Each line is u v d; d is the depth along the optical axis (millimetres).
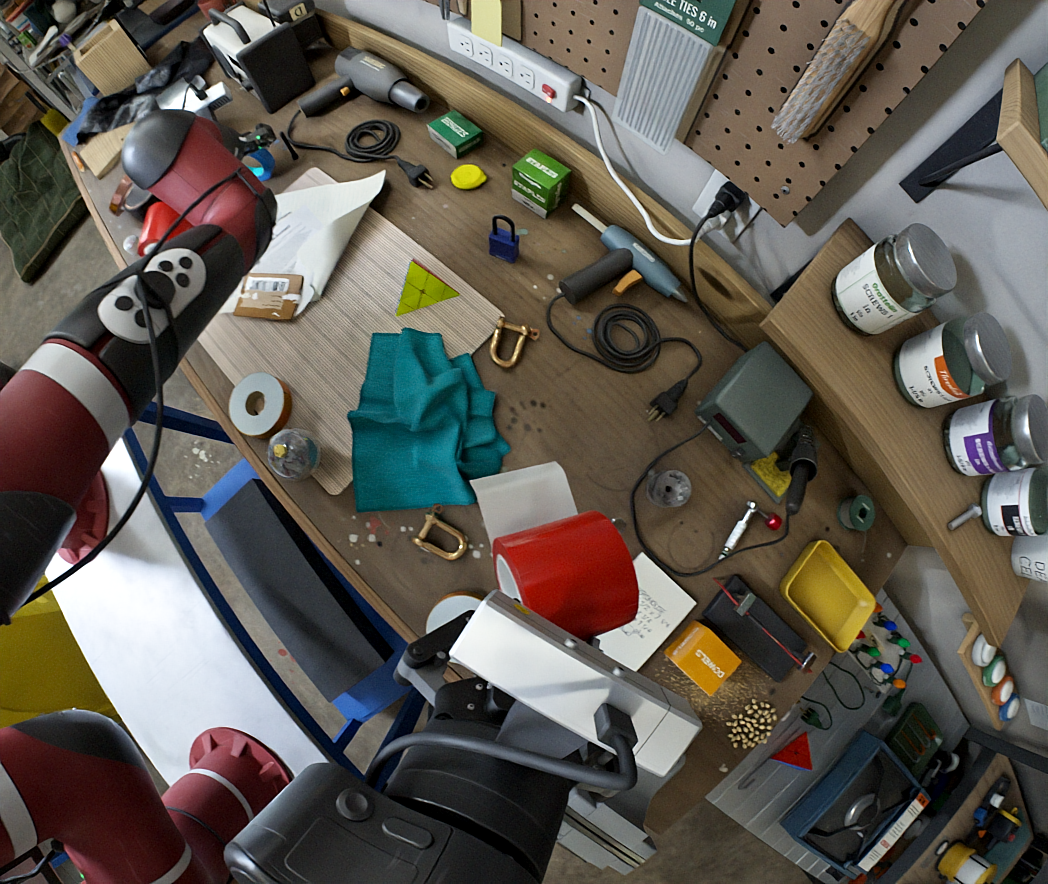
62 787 192
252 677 568
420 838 107
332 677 1093
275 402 536
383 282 581
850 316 304
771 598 537
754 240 467
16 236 1493
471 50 480
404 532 548
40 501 161
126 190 543
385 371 564
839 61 184
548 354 574
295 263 585
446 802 125
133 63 600
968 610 534
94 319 208
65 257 1612
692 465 557
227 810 426
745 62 256
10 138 1282
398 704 1388
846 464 557
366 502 550
